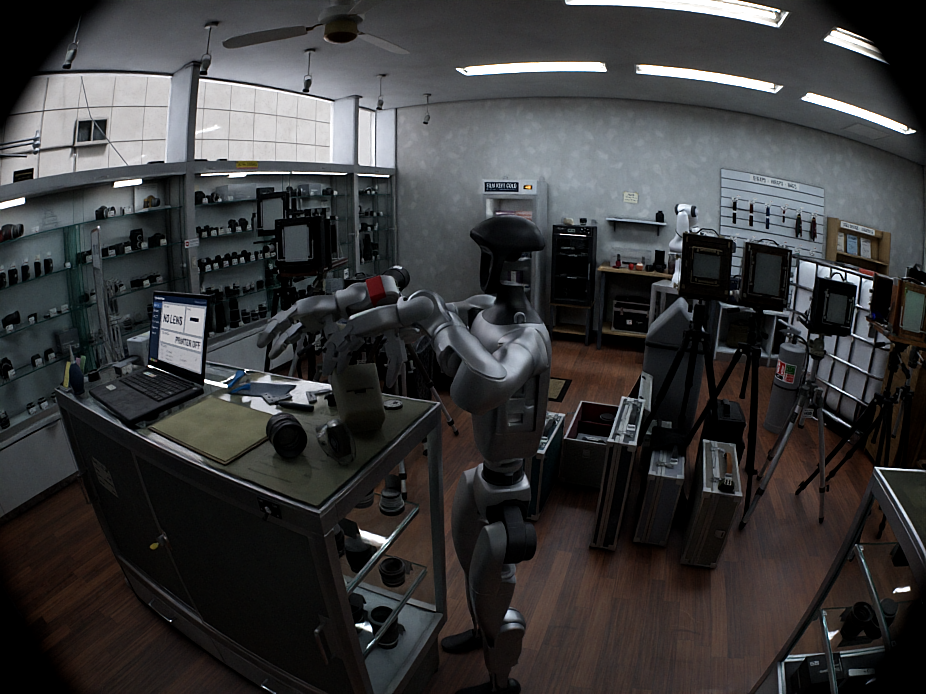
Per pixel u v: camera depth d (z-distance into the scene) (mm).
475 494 1065
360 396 883
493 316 910
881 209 3267
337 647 802
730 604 1427
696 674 1150
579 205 4665
